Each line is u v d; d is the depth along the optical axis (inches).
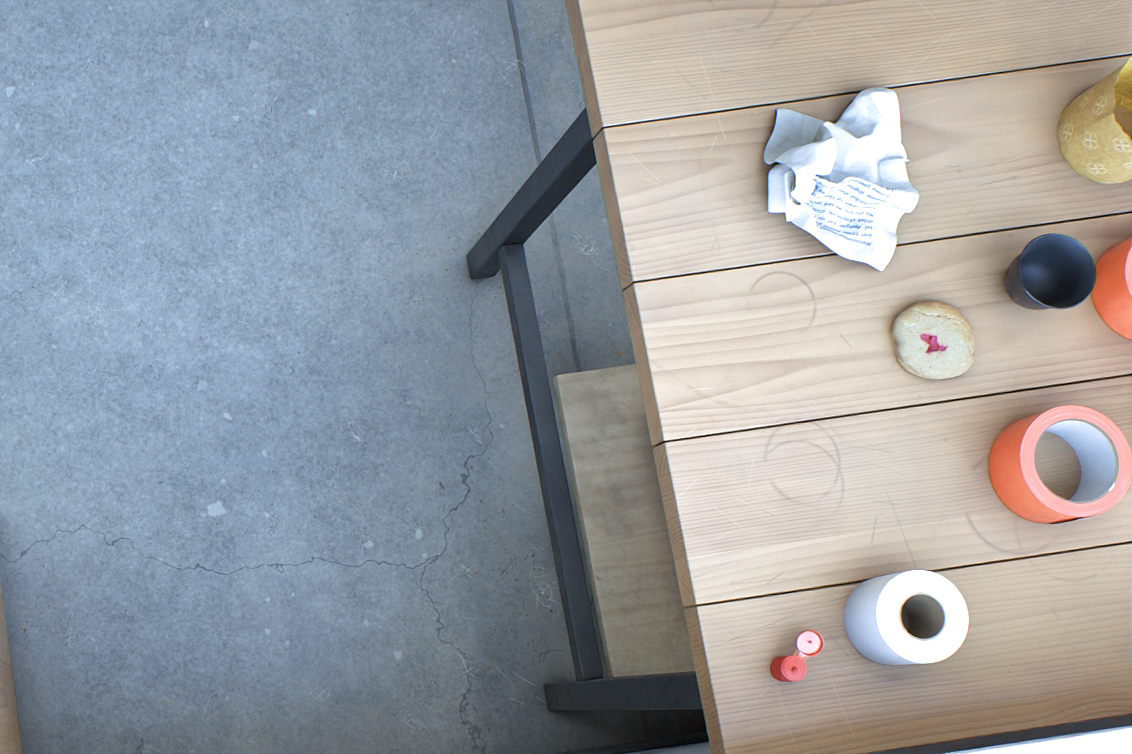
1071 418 54.97
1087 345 57.38
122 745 86.25
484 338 89.63
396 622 87.30
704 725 86.57
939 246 57.88
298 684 86.78
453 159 91.14
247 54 91.99
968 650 55.77
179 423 88.84
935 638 53.46
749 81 58.76
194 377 89.22
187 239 90.38
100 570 87.62
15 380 89.14
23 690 86.65
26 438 88.67
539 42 92.19
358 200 90.76
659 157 58.32
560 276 90.18
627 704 73.45
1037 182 58.25
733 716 55.39
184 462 88.52
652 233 57.90
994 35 59.07
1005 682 55.61
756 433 56.85
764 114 58.58
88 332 89.56
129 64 91.87
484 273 89.12
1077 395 57.11
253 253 90.28
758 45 58.96
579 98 91.71
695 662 56.74
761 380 57.13
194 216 90.57
